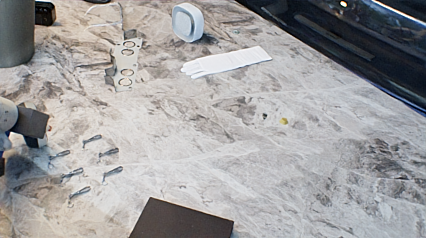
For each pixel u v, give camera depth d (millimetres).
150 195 1103
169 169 1174
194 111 1361
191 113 1352
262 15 2164
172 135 1272
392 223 1107
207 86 1462
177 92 1423
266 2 2138
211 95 1428
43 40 1577
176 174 1163
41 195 1073
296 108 1418
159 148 1228
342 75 1584
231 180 1164
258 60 1593
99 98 1366
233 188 1145
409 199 1172
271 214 1093
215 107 1384
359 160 1265
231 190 1139
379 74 1786
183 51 1607
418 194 1188
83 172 1139
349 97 1488
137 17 1761
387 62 1743
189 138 1269
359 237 1066
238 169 1196
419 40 1642
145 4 1848
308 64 1618
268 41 1714
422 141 1353
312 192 1159
